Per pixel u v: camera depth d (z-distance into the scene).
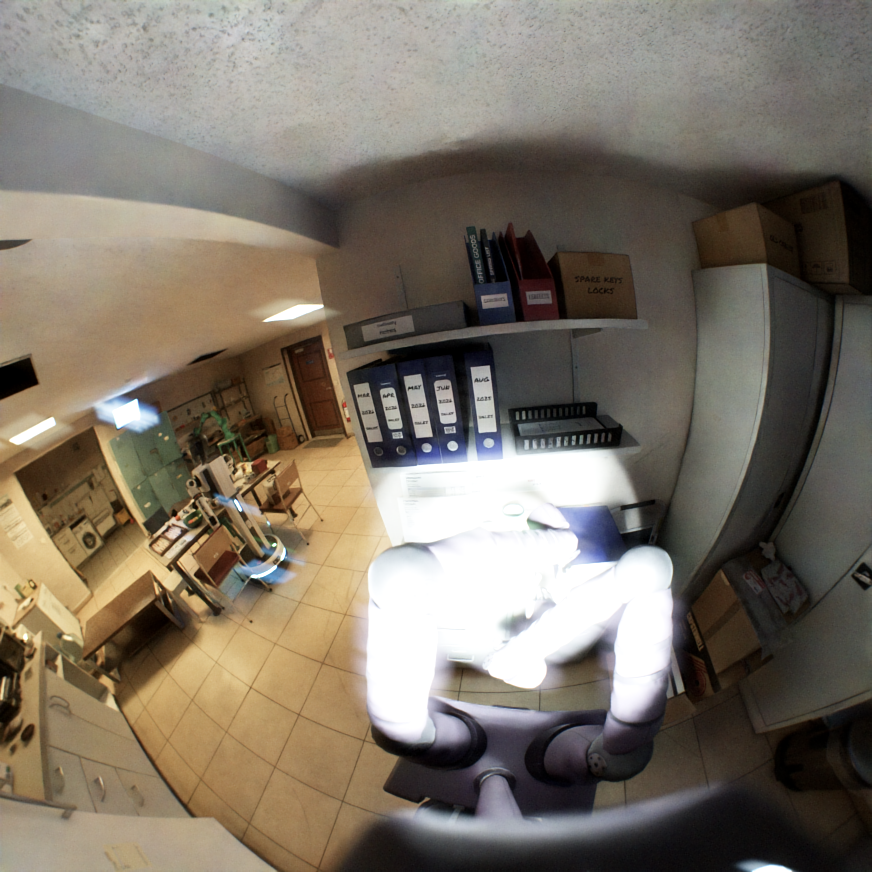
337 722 0.810
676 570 0.835
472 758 0.235
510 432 0.927
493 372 0.665
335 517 2.846
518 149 0.460
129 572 1.671
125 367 1.251
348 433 5.313
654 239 0.581
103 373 0.963
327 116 0.243
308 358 4.999
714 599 0.553
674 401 0.830
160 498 2.651
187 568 2.001
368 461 1.221
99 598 1.013
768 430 0.381
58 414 0.714
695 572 0.676
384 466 0.845
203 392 4.090
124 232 0.142
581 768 0.120
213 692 0.764
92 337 0.487
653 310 0.714
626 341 0.797
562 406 0.920
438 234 0.775
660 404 0.853
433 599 0.270
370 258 0.848
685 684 0.459
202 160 0.185
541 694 0.877
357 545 2.376
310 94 0.156
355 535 2.519
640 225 0.574
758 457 0.426
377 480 1.257
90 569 1.383
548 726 0.286
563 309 0.616
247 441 4.783
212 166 0.219
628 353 0.813
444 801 0.144
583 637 0.831
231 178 0.288
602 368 0.863
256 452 5.067
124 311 0.567
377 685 0.241
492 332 0.626
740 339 0.422
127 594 0.981
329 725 0.781
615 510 1.071
